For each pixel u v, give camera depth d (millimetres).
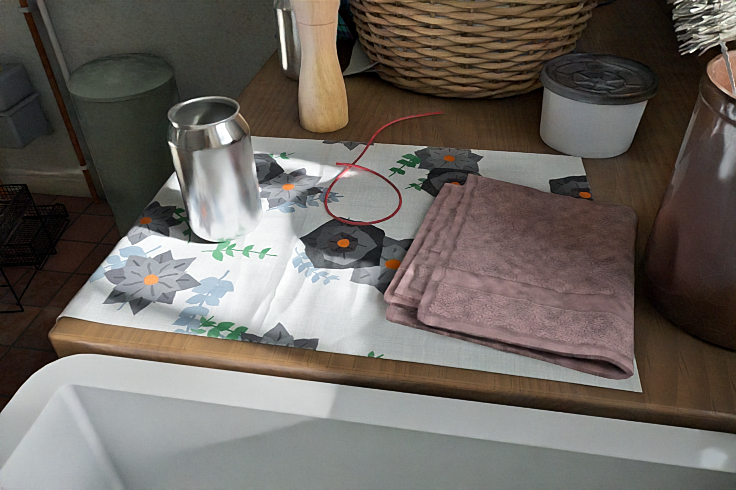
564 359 402
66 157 2182
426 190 579
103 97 1595
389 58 820
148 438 442
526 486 397
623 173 597
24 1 1782
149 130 1690
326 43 628
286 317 445
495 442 373
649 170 601
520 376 398
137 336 435
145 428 434
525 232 495
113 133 1664
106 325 444
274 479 447
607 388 389
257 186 510
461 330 416
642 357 409
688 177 387
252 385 410
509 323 414
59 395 413
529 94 751
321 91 652
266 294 466
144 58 1729
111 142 1683
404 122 697
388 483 424
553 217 511
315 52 632
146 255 507
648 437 371
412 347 419
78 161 2184
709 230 378
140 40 1841
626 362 384
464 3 629
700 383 390
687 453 361
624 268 447
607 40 897
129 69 1657
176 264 498
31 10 1804
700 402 378
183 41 1819
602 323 404
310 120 674
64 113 2008
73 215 2183
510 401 395
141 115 1655
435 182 590
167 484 481
